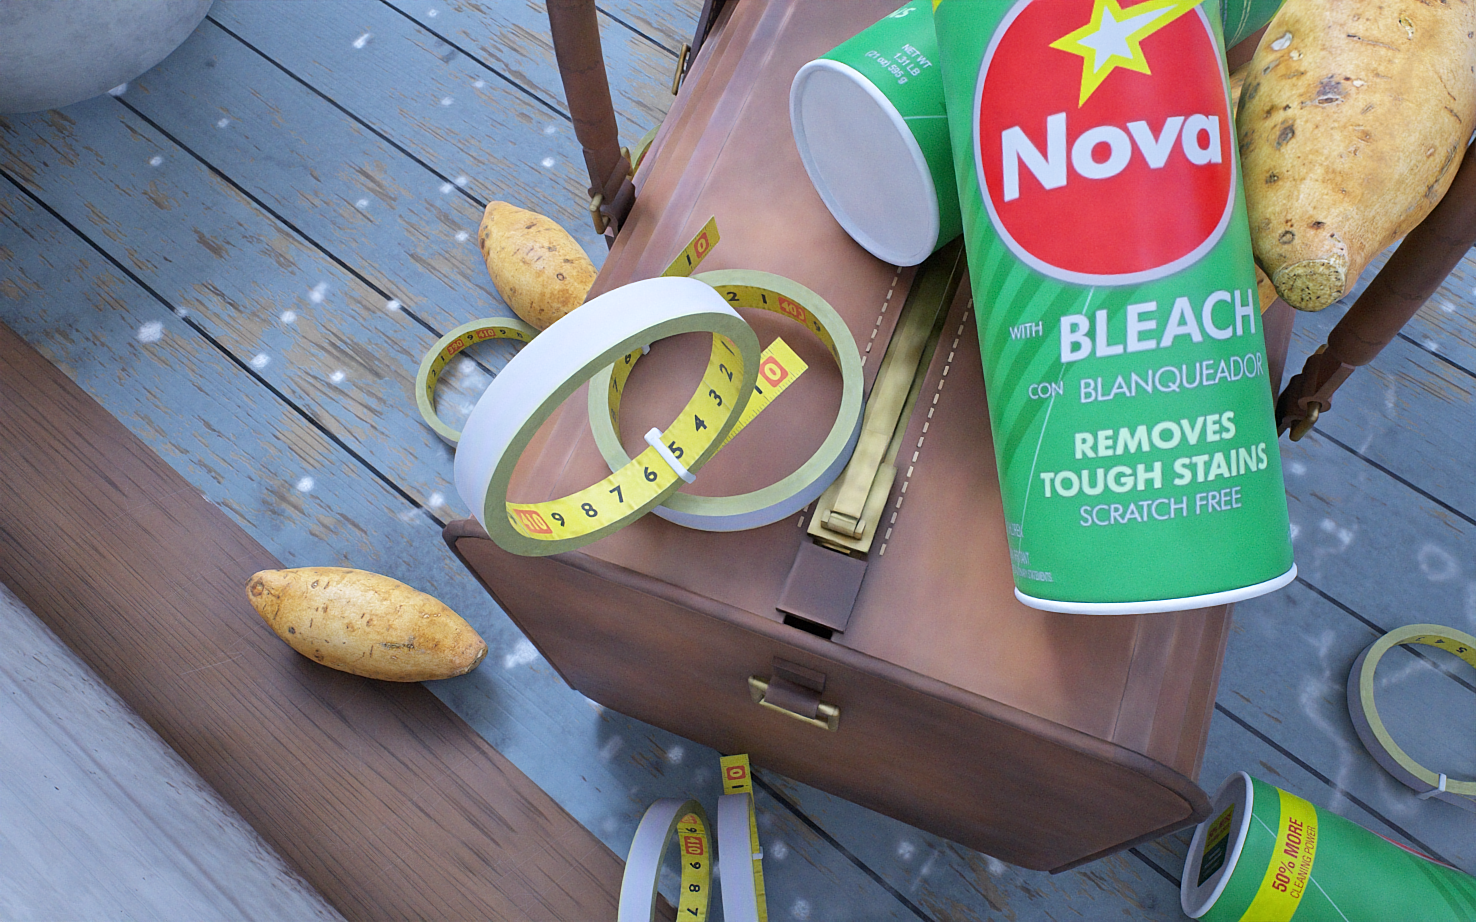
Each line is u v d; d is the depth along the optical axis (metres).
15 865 0.303
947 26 0.264
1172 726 0.294
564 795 0.528
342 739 0.532
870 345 0.341
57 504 0.590
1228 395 0.244
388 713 0.541
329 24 0.749
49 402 0.622
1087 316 0.244
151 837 0.397
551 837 0.516
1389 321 0.298
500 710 0.546
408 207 0.681
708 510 0.302
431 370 0.619
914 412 0.331
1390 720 0.532
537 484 0.325
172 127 0.714
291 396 0.626
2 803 0.331
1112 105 0.239
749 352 0.275
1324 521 0.576
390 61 0.733
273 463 0.608
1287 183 0.257
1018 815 0.397
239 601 0.565
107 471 0.600
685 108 0.400
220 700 0.542
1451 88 0.251
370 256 0.666
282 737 0.534
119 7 0.693
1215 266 0.243
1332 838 0.451
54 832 0.339
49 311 0.655
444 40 0.739
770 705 0.352
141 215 0.684
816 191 0.367
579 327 0.235
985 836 0.465
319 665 0.550
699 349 0.343
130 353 0.641
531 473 0.327
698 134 0.382
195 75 0.732
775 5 0.405
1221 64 0.250
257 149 0.704
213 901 0.387
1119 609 0.247
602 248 0.664
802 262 0.355
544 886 0.501
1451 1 0.258
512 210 0.630
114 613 0.563
